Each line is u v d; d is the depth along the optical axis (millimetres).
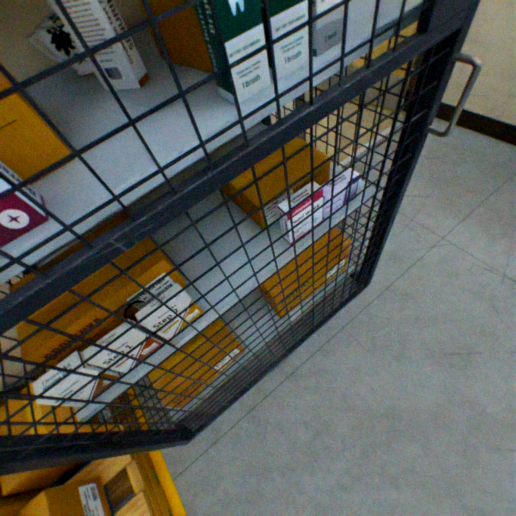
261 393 1077
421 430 920
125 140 366
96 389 573
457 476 844
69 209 308
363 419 968
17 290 256
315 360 1103
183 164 342
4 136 306
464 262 1199
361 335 1120
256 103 352
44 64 594
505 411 904
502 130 1491
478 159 1489
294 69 376
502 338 1017
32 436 464
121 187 313
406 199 1440
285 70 370
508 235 1226
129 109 413
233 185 722
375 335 1110
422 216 1365
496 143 1524
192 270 723
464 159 1508
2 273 292
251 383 1043
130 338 533
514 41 1251
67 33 458
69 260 264
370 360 1064
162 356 615
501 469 834
